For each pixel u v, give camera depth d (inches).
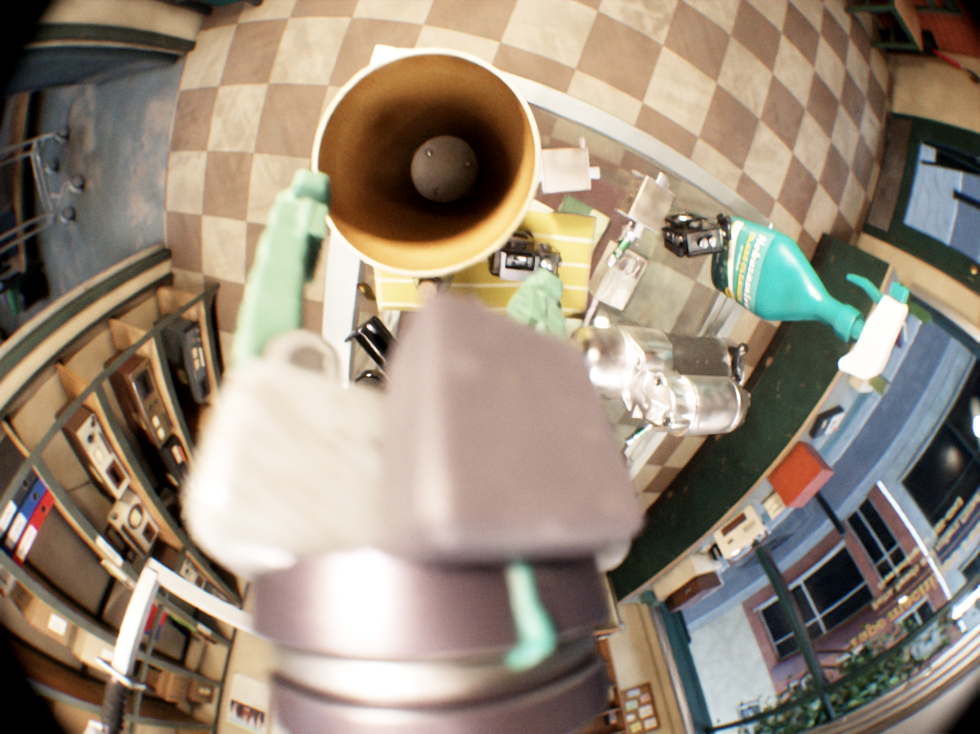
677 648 78.29
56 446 14.80
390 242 9.35
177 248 41.40
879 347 6.18
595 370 13.94
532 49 34.73
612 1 29.86
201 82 26.76
